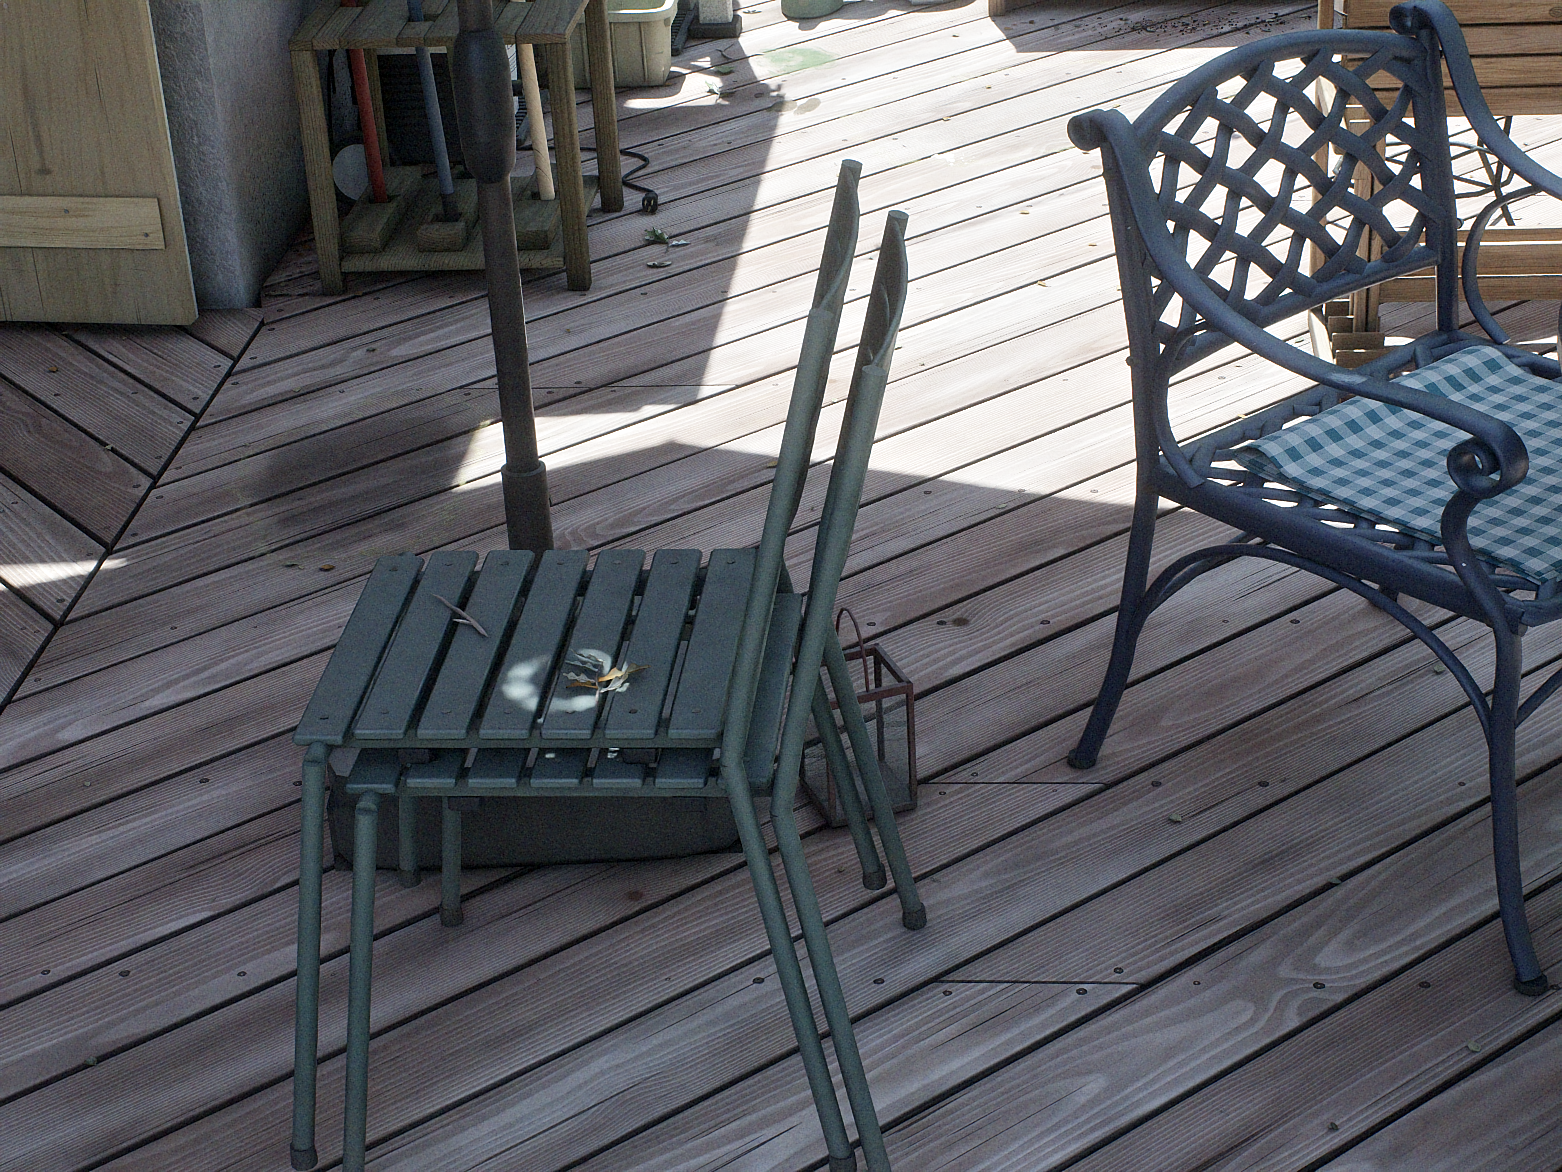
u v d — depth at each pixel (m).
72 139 4.674
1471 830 3.213
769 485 4.144
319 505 4.166
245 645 3.782
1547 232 4.396
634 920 3.142
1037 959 3.033
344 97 5.588
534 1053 2.931
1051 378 4.442
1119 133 2.996
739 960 3.062
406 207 5.131
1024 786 3.352
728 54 6.126
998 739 3.452
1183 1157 2.726
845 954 3.063
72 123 4.660
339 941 3.137
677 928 3.124
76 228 4.741
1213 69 3.133
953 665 3.626
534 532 3.289
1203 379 4.406
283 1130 2.839
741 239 5.084
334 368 4.642
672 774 2.552
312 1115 2.681
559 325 4.759
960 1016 2.949
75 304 4.817
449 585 2.801
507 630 2.821
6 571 4.025
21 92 4.653
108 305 4.805
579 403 4.455
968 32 6.180
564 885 3.214
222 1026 3.004
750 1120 2.812
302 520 4.123
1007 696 3.547
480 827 3.215
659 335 4.693
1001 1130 2.777
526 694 2.594
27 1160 2.817
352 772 2.598
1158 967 3.009
